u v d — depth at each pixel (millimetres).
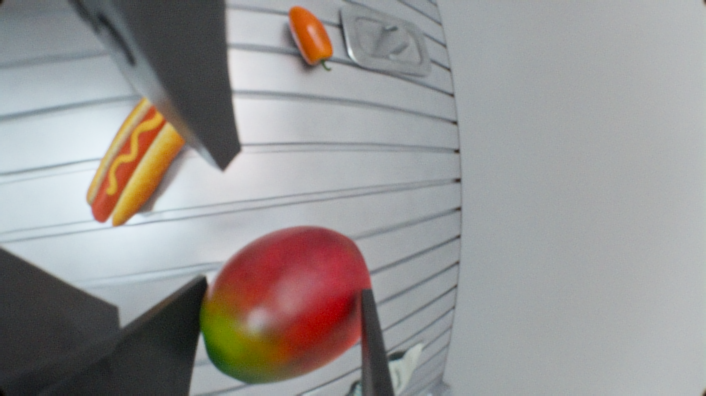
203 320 65
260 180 220
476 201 397
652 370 101
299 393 257
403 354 365
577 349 216
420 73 332
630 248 166
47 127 87
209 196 192
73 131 106
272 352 65
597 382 169
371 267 305
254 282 71
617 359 152
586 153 220
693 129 81
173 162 170
